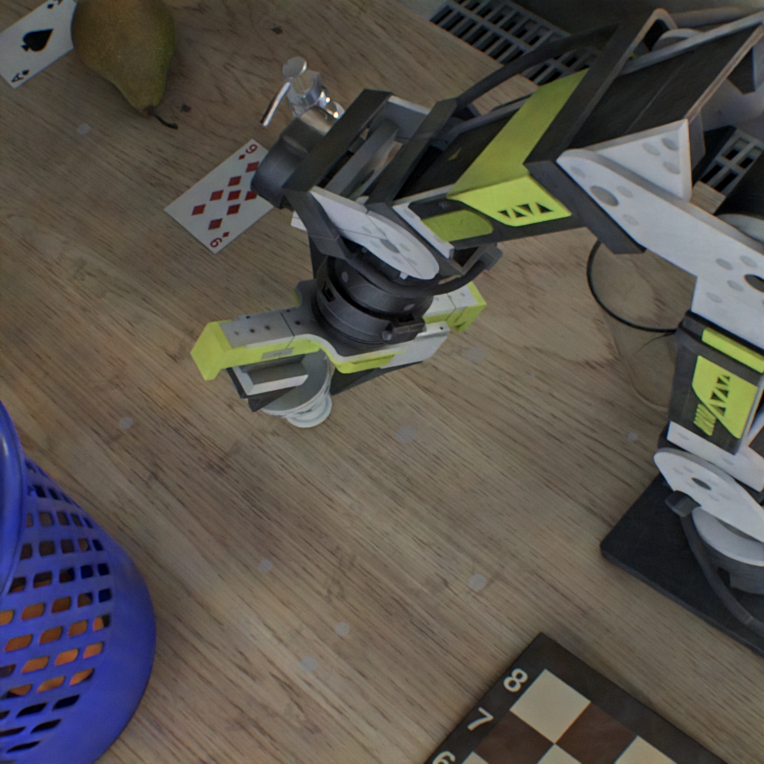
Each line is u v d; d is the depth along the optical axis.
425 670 0.872
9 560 0.678
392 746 0.856
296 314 0.831
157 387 1.005
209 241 1.050
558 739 0.829
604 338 0.947
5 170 1.125
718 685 0.831
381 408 0.959
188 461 0.973
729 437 0.666
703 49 0.499
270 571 0.924
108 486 0.977
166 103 1.120
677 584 0.847
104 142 1.116
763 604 0.831
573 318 0.959
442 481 0.926
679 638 0.848
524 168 0.550
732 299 0.543
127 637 0.865
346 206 0.703
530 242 0.992
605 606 0.866
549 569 0.884
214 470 0.965
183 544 0.946
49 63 1.164
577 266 0.976
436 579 0.897
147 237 1.065
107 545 0.874
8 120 1.148
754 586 0.822
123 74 1.090
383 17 1.112
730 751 0.813
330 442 0.956
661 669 0.842
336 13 1.124
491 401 0.944
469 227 0.628
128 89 1.097
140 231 1.069
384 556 0.911
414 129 0.743
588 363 0.941
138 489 0.971
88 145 1.118
